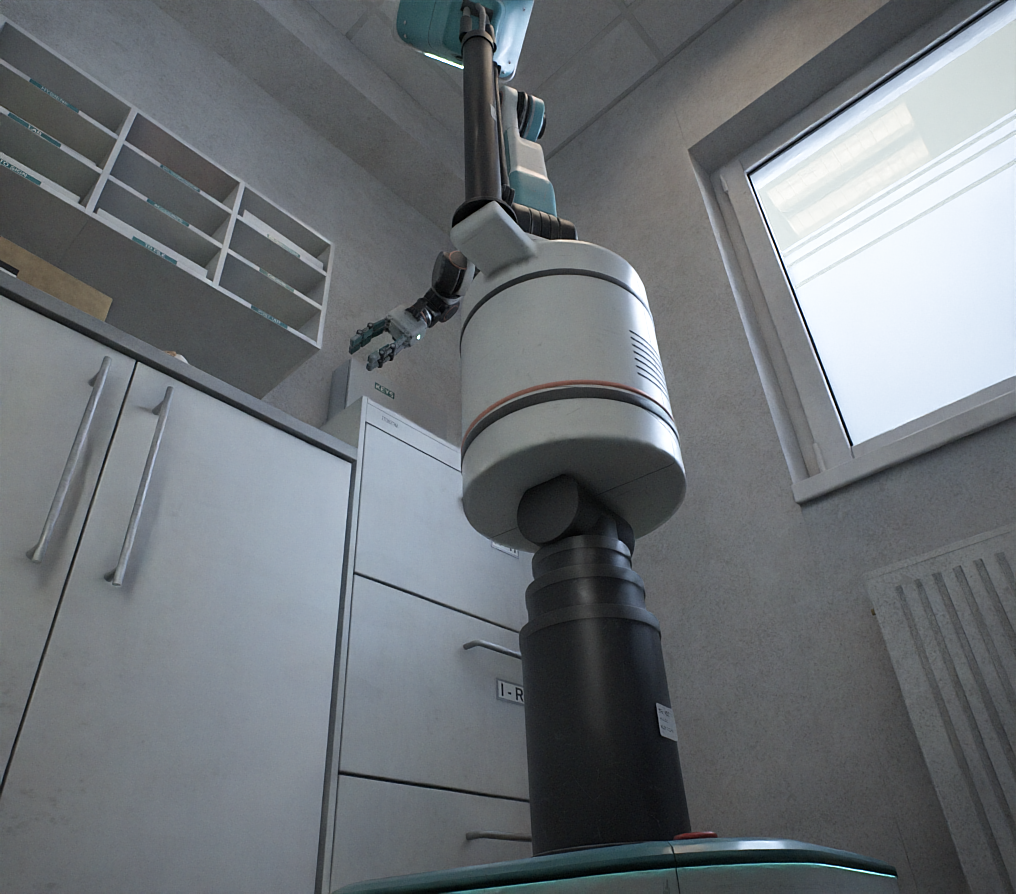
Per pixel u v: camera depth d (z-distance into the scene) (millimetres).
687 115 2381
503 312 977
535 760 739
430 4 1399
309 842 945
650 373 938
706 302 1994
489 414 903
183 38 2159
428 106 2679
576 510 851
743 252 2149
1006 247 1612
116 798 801
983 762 1093
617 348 923
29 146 1262
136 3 2067
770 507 1616
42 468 891
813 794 1322
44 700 789
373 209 2544
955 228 1715
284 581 1087
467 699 1278
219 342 1527
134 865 787
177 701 896
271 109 2341
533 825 719
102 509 926
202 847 846
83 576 874
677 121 2405
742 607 1567
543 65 2575
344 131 2484
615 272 1017
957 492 1358
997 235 1637
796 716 1399
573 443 837
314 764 998
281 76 2318
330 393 1992
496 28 1367
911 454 1407
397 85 2593
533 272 990
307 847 940
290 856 919
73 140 1372
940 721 1148
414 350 2376
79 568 875
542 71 2592
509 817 1234
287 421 1210
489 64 1208
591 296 965
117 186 1336
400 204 2695
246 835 889
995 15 1897
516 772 1291
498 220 954
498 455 861
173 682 902
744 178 2237
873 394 1695
